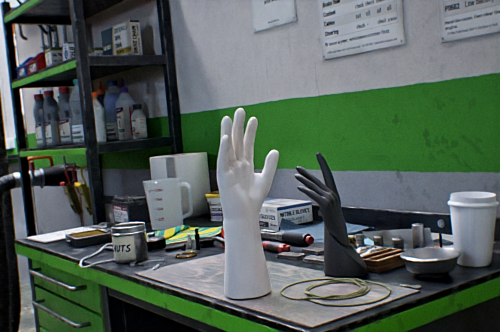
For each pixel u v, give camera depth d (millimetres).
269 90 2028
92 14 2994
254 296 1104
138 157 2823
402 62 1591
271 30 1986
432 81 1526
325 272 1219
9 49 2902
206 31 2277
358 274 1191
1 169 3552
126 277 1402
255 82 2082
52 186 3771
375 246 1351
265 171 1145
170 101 2463
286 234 1584
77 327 1675
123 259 1522
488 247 1196
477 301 1123
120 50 2581
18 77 2883
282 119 1993
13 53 2912
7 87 5515
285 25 1930
